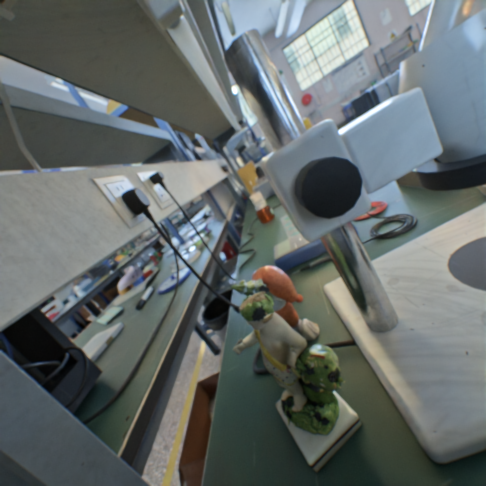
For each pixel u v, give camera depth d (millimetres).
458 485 147
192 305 591
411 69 178
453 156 191
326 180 157
